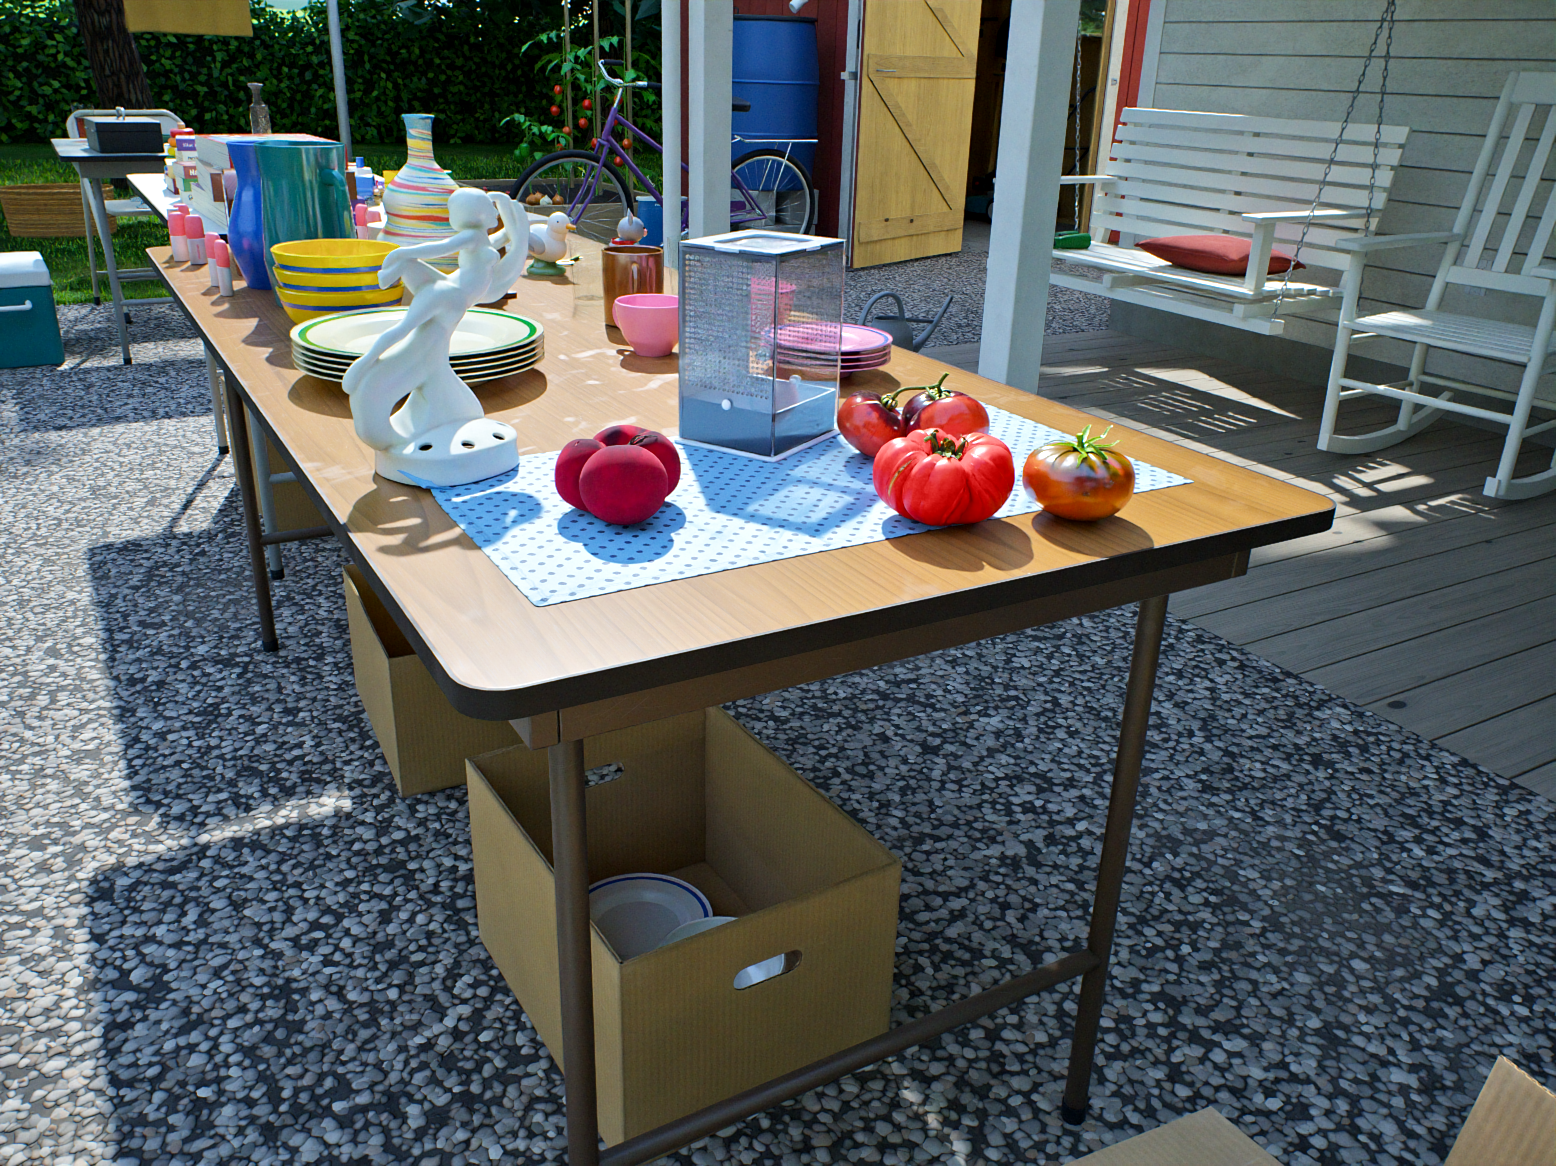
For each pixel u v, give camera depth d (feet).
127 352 14.434
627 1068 4.064
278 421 3.891
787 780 5.024
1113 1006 5.079
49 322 14.179
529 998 4.841
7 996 4.934
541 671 2.383
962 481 3.033
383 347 3.246
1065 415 4.257
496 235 3.536
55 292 18.363
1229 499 3.474
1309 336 15.416
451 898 5.589
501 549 2.949
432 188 5.379
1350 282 11.650
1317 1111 4.592
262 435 8.441
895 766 6.755
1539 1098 2.654
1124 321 17.999
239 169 5.748
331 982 5.065
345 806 6.236
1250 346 16.181
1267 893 5.812
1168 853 6.084
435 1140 4.350
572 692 2.380
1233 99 15.779
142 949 5.212
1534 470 12.299
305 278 4.739
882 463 3.126
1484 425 13.687
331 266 4.728
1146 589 3.403
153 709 7.071
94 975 5.057
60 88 42.658
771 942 4.229
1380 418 13.990
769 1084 3.631
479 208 3.378
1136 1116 4.549
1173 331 17.246
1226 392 14.899
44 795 6.242
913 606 2.753
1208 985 5.213
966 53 23.228
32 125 42.610
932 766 6.762
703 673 2.523
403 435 3.358
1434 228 13.810
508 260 3.544
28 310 14.029
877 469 3.155
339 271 4.747
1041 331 9.983
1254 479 3.653
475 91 49.453
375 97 47.484
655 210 24.029
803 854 5.020
